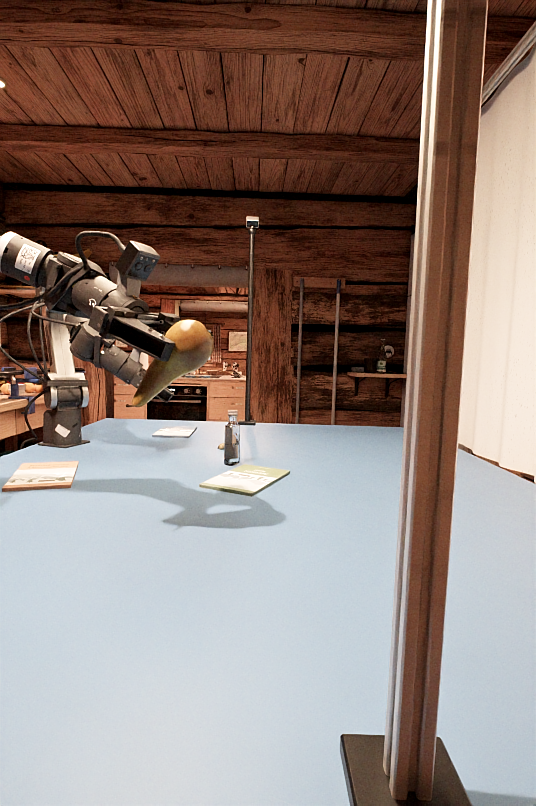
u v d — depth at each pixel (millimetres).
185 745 261
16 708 284
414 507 206
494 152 1108
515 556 535
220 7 1392
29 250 594
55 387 1072
